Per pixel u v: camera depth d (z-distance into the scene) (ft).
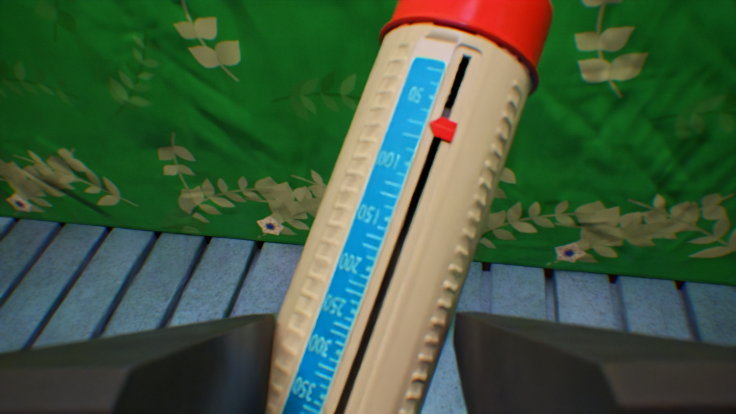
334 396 0.424
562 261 1.641
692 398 0.170
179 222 1.836
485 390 0.358
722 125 1.248
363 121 0.485
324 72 1.337
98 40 1.390
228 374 0.313
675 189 1.391
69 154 1.702
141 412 0.191
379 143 0.463
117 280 1.743
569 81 1.240
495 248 1.654
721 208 1.406
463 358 0.437
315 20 1.247
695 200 1.403
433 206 0.446
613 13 1.120
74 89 1.516
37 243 1.884
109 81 1.475
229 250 1.805
